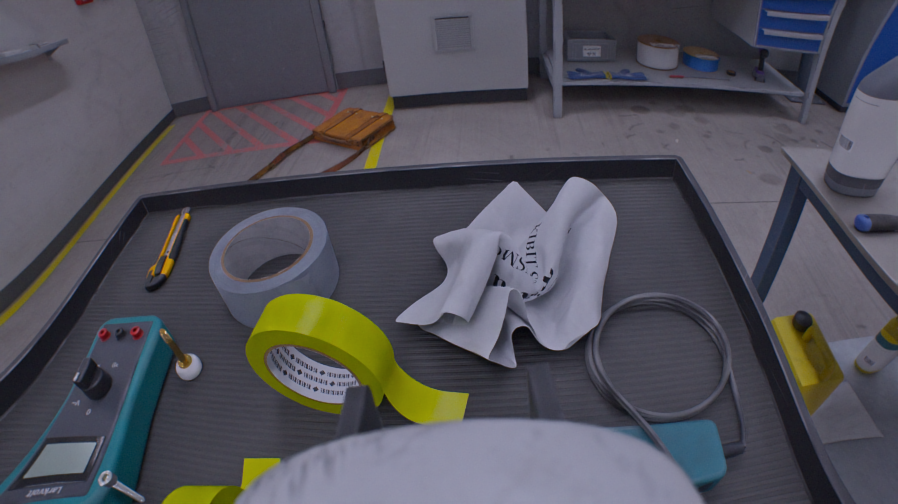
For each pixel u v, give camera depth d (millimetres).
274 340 269
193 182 2435
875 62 2350
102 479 233
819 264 1585
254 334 270
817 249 1649
